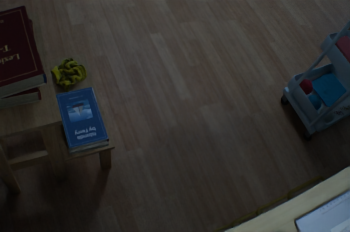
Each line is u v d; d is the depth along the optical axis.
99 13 1.612
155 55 1.548
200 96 1.484
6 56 0.678
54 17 1.532
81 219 1.085
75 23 1.541
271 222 0.451
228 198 1.259
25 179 1.104
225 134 1.411
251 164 1.364
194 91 1.491
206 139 1.375
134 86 1.427
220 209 1.227
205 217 1.197
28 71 0.672
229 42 1.721
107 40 1.529
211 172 1.301
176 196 1.215
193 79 1.526
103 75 1.419
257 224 0.445
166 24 1.678
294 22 1.993
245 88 1.577
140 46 1.556
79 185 1.147
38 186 1.104
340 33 1.129
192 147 1.340
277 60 1.746
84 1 1.636
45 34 1.463
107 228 1.092
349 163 1.501
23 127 0.691
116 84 1.411
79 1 1.628
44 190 1.103
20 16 0.747
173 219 1.166
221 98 1.508
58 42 1.456
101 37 1.530
